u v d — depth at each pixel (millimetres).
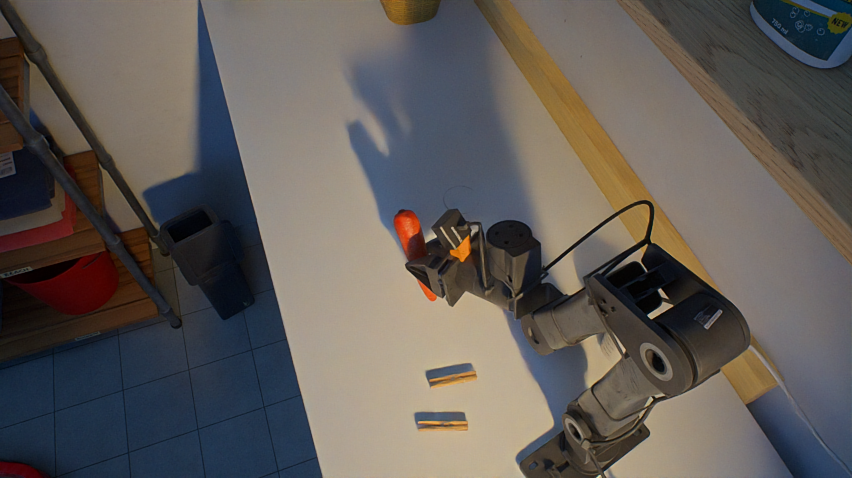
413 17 1340
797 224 745
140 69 1521
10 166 1399
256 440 1734
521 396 878
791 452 872
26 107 1268
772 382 835
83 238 1495
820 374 778
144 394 1804
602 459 767
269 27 1345
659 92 926
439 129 1178
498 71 1278
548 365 906
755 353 840
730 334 494
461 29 1355
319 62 1283
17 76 1270
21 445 1713
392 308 955
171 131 1713
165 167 1814
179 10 1432
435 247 920
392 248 1019
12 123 1147
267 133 1163
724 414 869
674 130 918
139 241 1945
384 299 964
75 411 1771
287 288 972
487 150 1150
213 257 1609
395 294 970
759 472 825
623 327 532
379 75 1263
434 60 1293
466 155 1141
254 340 1909
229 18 1361
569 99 1147
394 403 869
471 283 825
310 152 1138
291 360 1873
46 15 1334
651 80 936
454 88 1245
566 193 1094
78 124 1537
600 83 1075
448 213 809
